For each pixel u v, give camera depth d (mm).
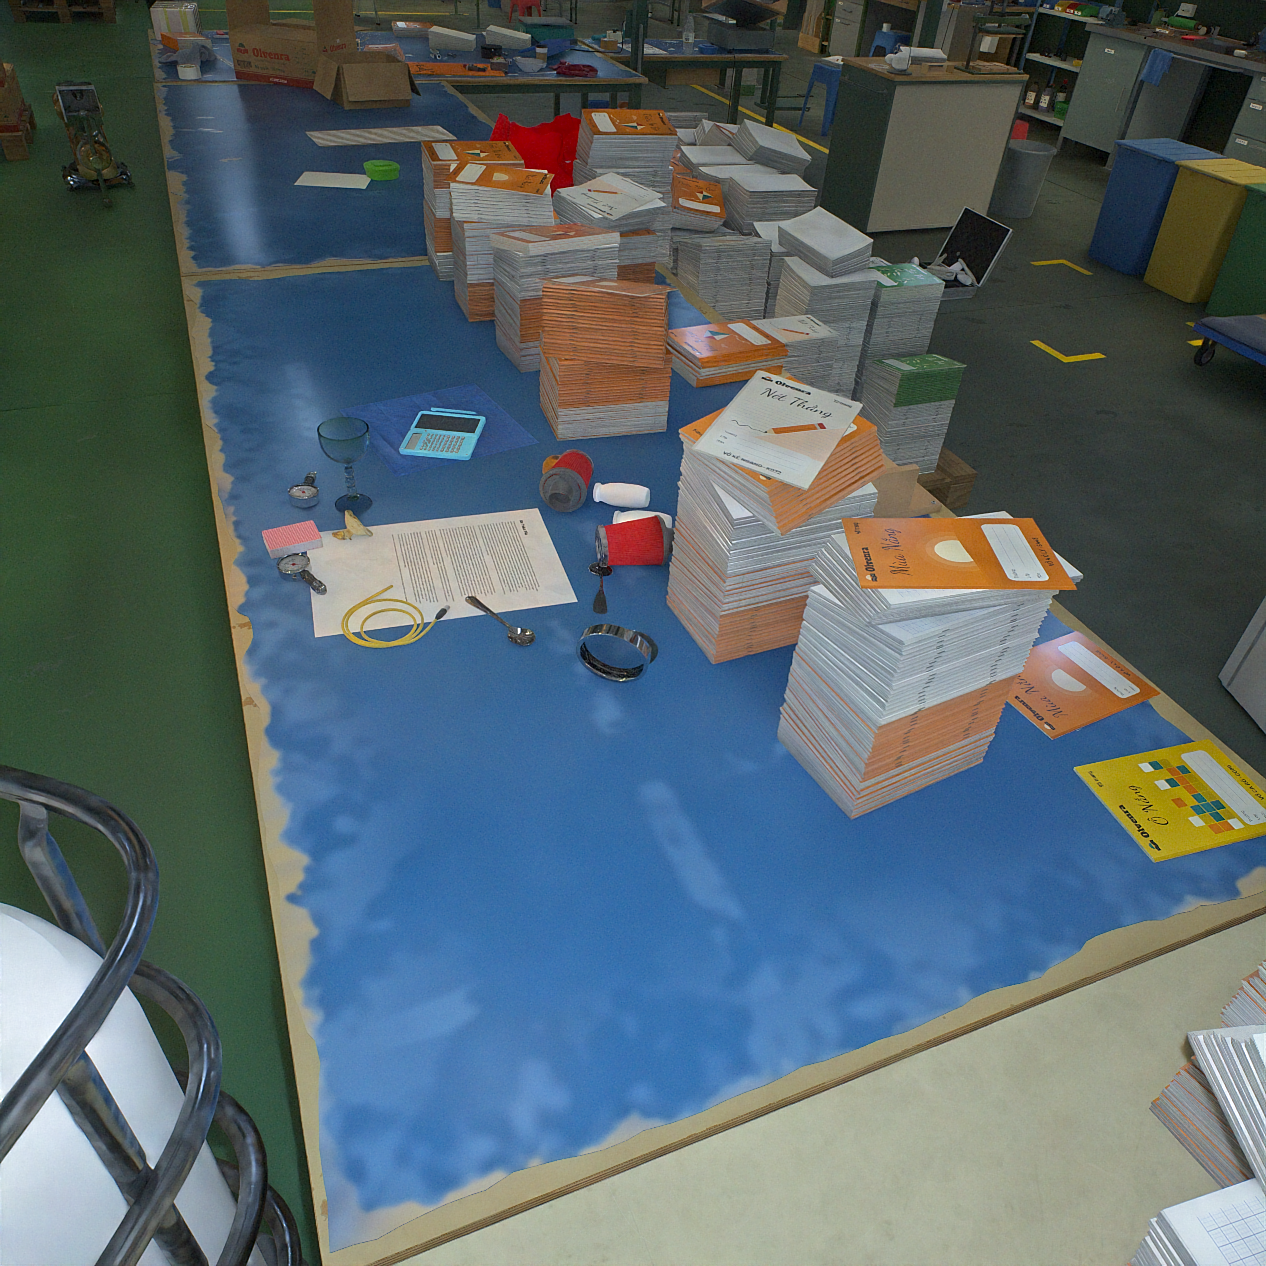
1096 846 1282
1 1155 522
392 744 1346
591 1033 1039
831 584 1211
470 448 1977
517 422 2100
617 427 2069
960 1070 1032
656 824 1265
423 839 1223
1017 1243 906
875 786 1265
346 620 1539
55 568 2842
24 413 3538
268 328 2400
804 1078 1016
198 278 2627
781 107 8474
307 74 4488
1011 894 1214
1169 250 5278
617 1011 1060
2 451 3326
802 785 1334
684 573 1541
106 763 2281
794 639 1562
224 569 1632
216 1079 781
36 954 684
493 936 1122
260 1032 1802
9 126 5887
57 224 5111
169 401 3678
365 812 1251
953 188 5810
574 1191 922
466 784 1298
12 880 2020
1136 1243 912
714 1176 935
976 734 1329
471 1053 1014
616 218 2475
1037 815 1318
